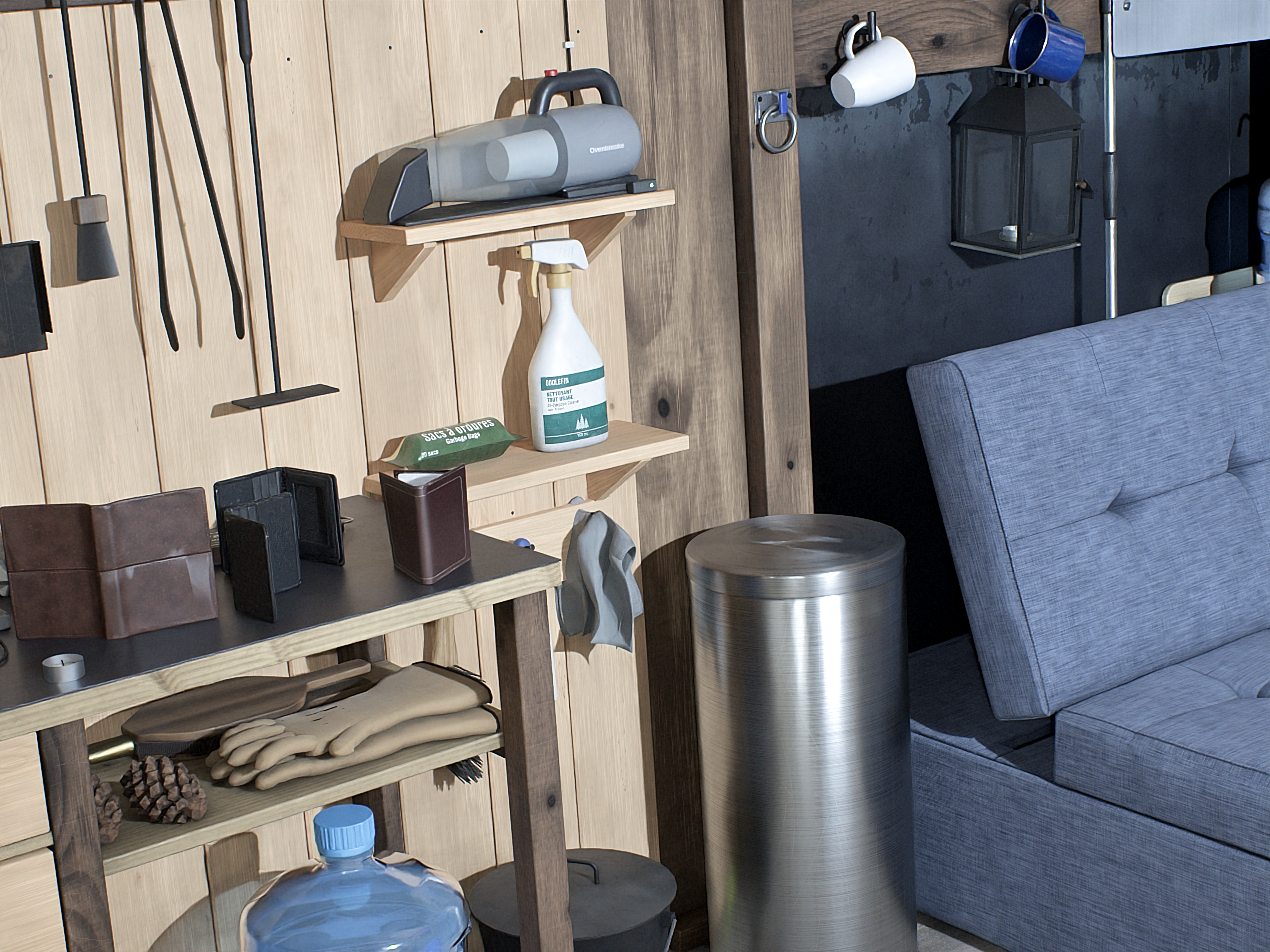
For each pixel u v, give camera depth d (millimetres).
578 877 2685
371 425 2629
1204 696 2813
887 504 3349
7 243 2309
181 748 2326
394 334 2628
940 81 3274
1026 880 2888
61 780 1987
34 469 2368
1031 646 2800
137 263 2406
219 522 2293
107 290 2388
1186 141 3659
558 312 2671
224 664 2056
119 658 2047
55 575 2106
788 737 2739
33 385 2354
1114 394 2955
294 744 2227
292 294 2532
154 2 2368
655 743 3008
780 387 2996
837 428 3256
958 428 2822
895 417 3329
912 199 3277
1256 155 3784
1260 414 3135
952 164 3319
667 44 2827
